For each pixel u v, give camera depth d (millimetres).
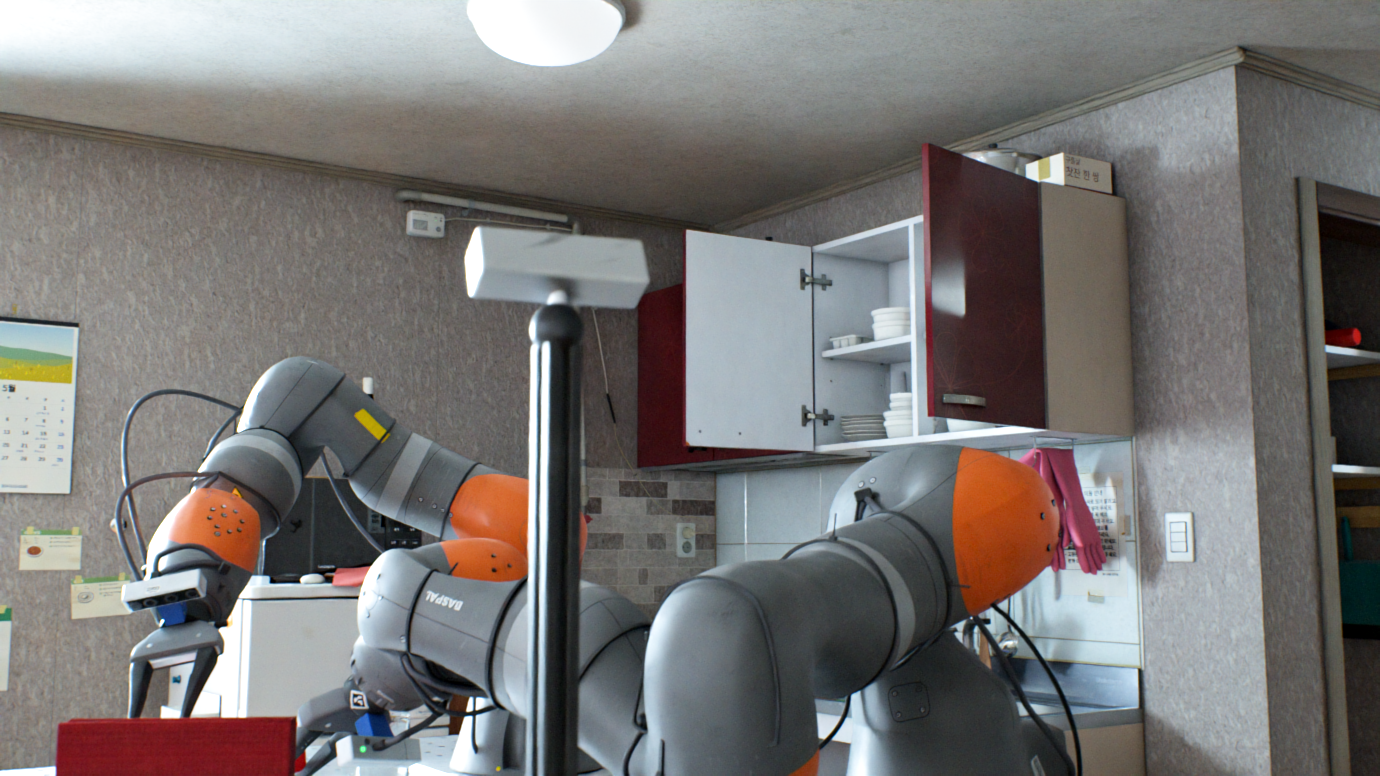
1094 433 3285
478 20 2905
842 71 3341
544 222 4568
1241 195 3166
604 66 3307
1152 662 3277
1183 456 3246
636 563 4626
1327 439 3237
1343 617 3915
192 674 1560
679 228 4855
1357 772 3915
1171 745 3218
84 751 1145
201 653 1589
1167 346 3304
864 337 3874
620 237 4728
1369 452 3951
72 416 3689
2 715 3530
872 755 1370
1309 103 3363
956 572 1288
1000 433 3321
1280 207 3248
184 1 2918
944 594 1281
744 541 4674
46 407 3656
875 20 3020
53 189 3730
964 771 1330
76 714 3627
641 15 2992
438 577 1296
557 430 697
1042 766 1422
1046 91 3485
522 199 4506
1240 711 3075
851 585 1186
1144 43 3155
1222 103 3224
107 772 1145
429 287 4314
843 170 4209
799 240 4536
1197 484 3208
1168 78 3332
